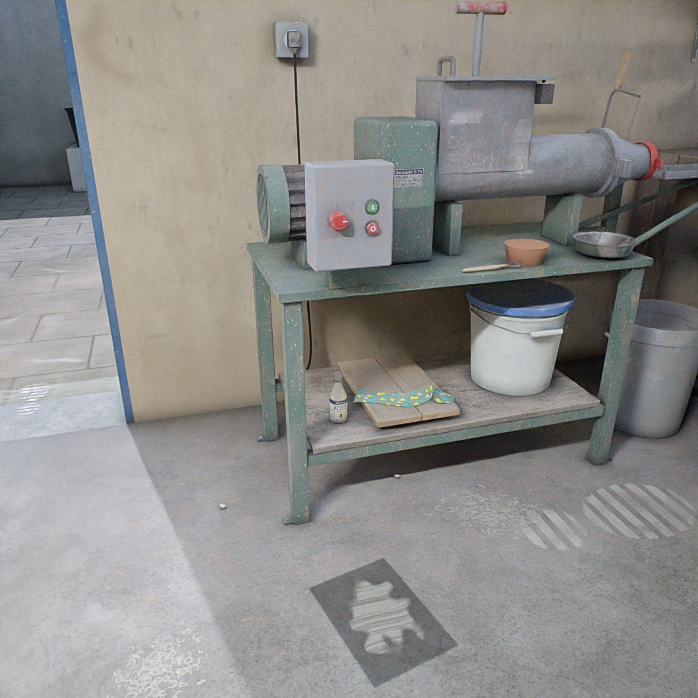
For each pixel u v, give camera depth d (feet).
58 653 3.886
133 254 5.842
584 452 5.964
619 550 4.724
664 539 4.836
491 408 5.362
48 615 4.162
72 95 5.204
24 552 4.717
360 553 4.700
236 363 6.576
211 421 6.519
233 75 5.506
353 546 4.770
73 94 5.204
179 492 5.399
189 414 6.642
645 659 3.837
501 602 4.257
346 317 6.751
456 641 3.963
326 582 4.430
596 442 5.703
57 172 21.139
